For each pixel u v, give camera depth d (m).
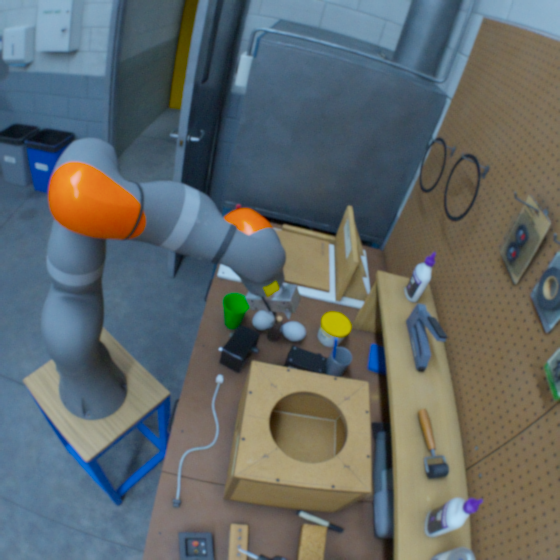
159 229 0.699
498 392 0.740
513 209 0.819
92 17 2.084
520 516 0.522
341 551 0.814
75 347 0.836
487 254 0.914
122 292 2.363
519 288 0.753
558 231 0.640
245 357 1.165
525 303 0.721
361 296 1.464
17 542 1.147
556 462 0.494
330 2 1.993
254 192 1.731
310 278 1.485
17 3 1.968
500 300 0.819
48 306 0.838
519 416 0.644
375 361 1.276
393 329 1.043
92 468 1.034
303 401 1.022
